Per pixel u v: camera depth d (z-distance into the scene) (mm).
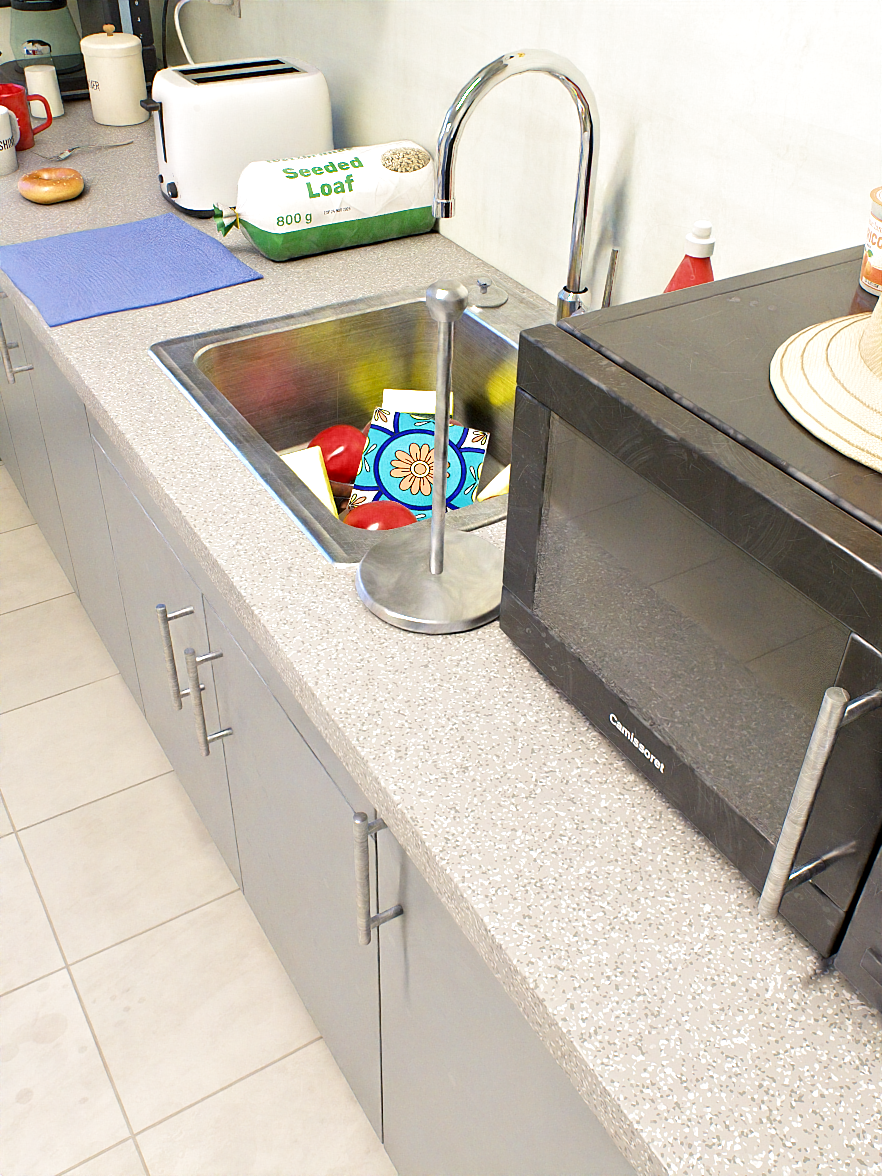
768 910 665
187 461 1180
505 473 1359
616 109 1302
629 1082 651
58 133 2082
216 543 1064
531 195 1495
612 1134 660
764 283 857
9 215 1739
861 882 657
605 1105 656
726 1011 688
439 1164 1167
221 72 1711
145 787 2016
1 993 1686
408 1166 1286
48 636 2338
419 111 1672
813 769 591
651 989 699
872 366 686
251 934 1778
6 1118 1537
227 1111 1552
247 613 1006
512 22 1418
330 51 1852
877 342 682
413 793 822
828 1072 658
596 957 716
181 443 1208
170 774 2042
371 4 1697
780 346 761
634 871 771
